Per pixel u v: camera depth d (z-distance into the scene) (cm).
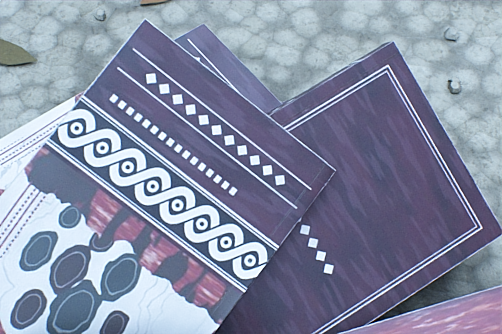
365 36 71.3
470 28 71.7
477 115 67.8
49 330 51.3
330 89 56.7
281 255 56.1
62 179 51.4
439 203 58.1
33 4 72.9
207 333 53.3
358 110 57.1
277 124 54.1
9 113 67.9
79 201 51.7
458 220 58.4
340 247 56.9
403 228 57.7
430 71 69.7
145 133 52.4
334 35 71.4
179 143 52.9
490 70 69.8
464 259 58.5
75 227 51.6
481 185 65.0
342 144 56.9
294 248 56.3
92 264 51.9
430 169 58.0
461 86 68.8
